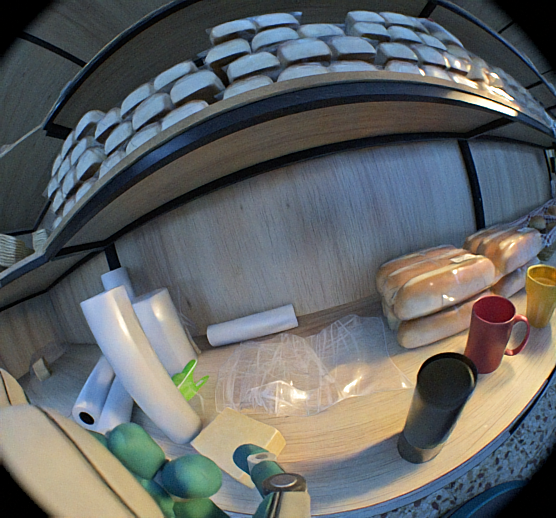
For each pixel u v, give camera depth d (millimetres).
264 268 567
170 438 201
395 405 191
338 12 250
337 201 511
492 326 130
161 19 167
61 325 804
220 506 96
